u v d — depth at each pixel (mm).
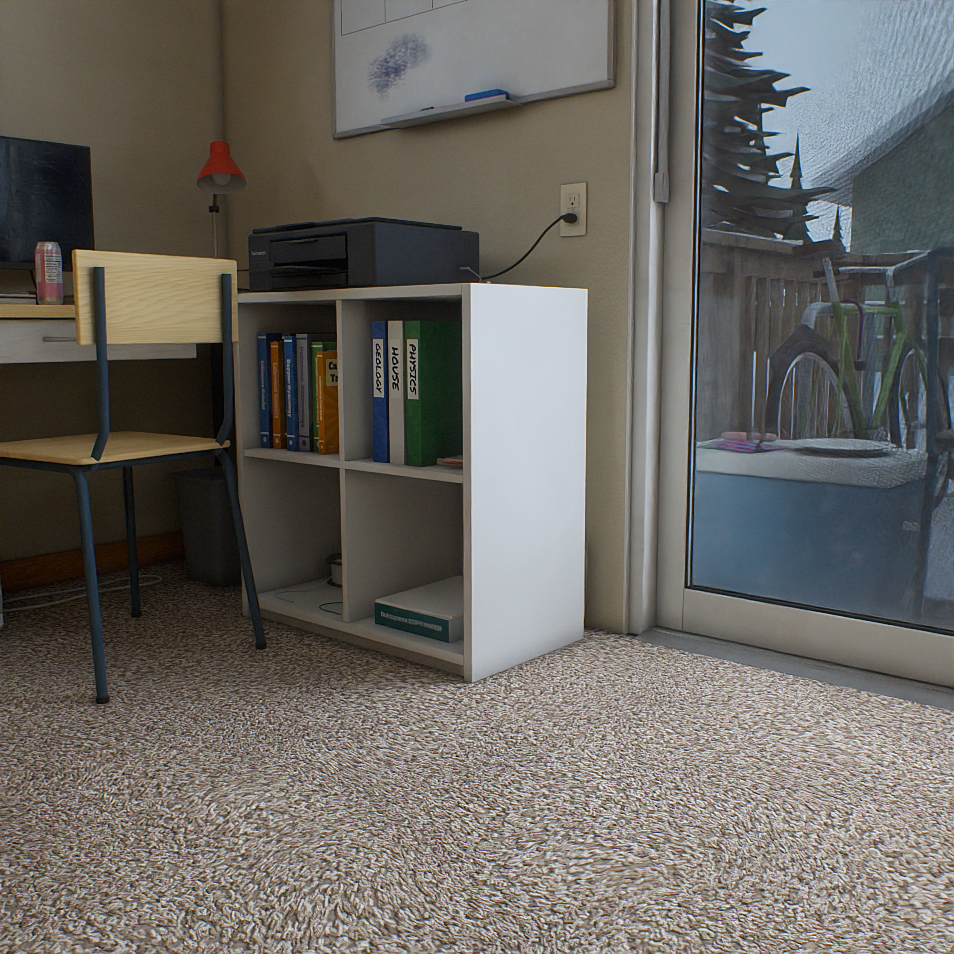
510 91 2324
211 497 2675
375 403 2122
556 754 1640
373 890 1238
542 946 1122
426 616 2092
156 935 1142
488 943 1129
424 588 2279
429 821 1415
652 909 1194
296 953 1110
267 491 2451
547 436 2089
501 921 1171
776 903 1203
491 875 1272
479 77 2378
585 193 2228
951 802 1457
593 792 1503
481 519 1952
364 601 2237
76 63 2687
